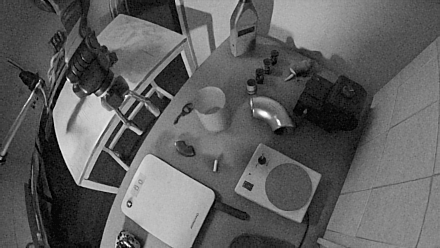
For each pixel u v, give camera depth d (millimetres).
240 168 471
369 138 508
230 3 493
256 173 429
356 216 380
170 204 392
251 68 538
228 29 613
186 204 403
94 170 984
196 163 445
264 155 442
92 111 354
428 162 251
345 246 369
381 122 478
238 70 526
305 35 538
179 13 573
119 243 319
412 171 280
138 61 423
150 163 396
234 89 510
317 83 494
